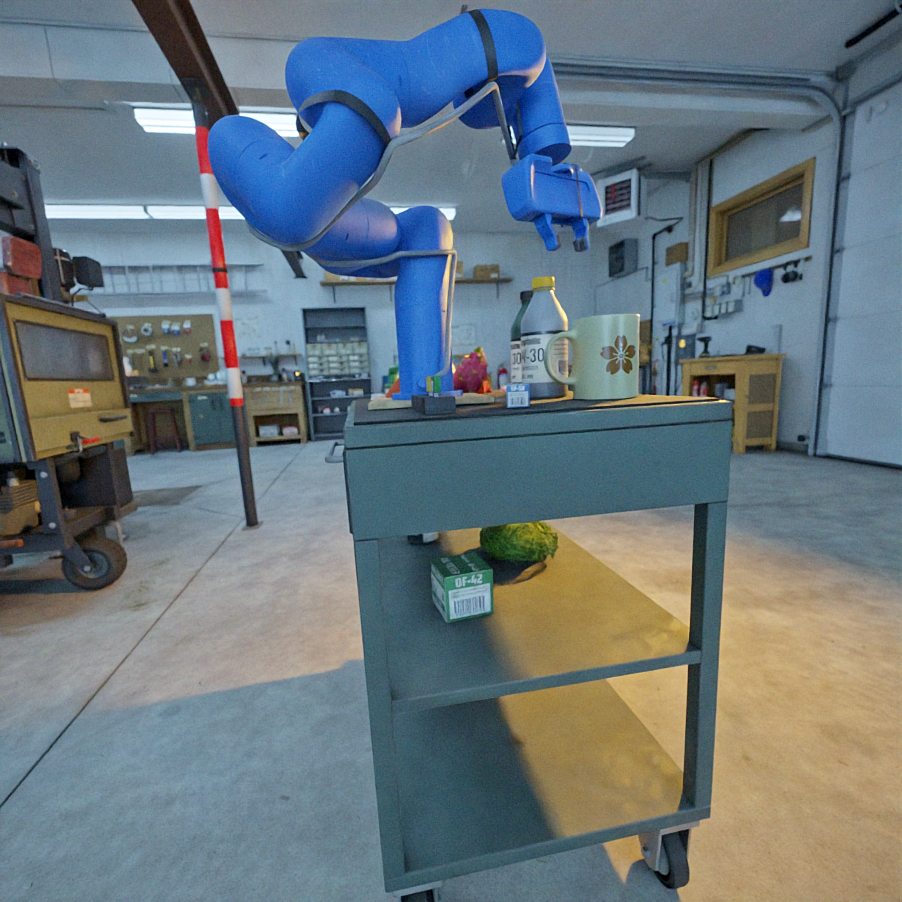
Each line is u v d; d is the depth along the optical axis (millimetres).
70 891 807
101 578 2041
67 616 1821
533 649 693
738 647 1399
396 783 614
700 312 5314
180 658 1495
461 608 782
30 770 1079
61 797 998
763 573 1877
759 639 1434
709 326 5197
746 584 1792
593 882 779
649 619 758
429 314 767
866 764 976
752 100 3596
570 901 753
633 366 698
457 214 6435
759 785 941
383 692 589
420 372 782
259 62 2993
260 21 2855
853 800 898
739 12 2988
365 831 888
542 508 587
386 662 584
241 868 831
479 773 796
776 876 773
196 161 4560
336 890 787
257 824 913
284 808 945
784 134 4140
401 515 557
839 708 1135
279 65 3015
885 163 3344
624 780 768
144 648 1564
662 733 1087
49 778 1050
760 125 3833
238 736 1147
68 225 6086
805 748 1024
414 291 759
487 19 549
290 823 912
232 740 1135
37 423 1648
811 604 1621
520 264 7462
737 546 2165
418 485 554
